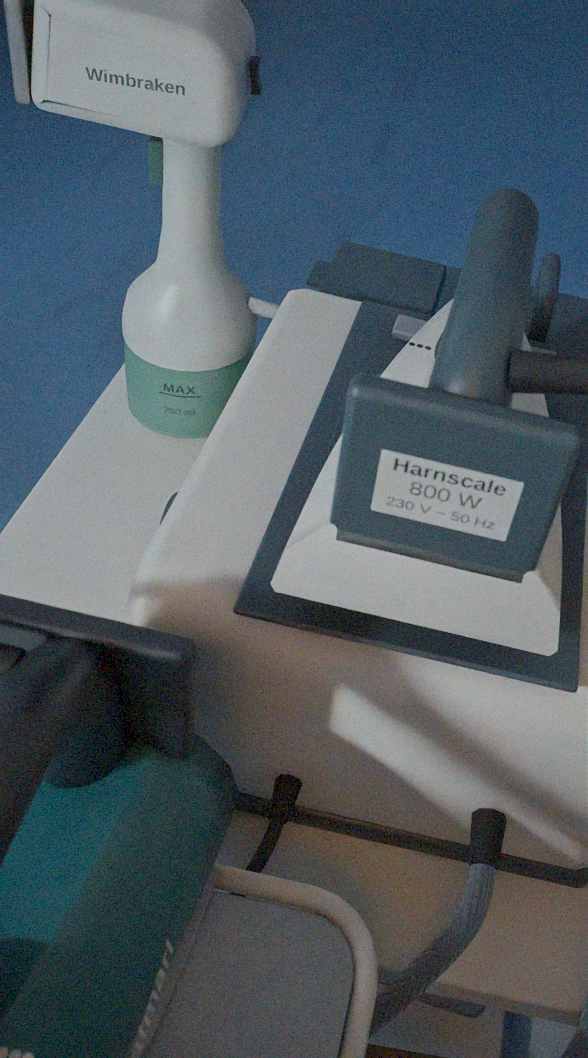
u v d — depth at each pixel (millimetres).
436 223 2674
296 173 2740
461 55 3774
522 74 3743
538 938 477
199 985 370
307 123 3012
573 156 3223
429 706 407
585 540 466
